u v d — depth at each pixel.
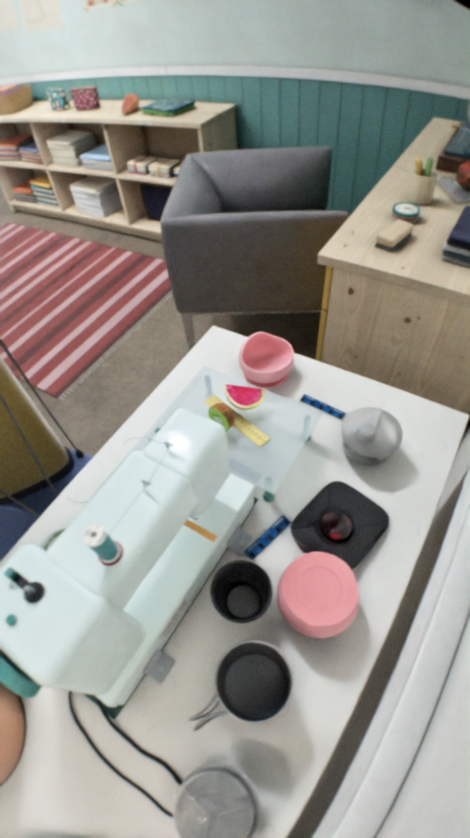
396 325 1.086
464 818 0.232
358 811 0.371
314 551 0.691
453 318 0.977
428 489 0.763
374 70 1.679
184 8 1.858
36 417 1.321
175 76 2.181
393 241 0.997
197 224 1.510
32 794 0.534
